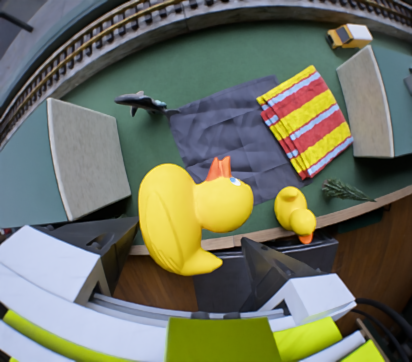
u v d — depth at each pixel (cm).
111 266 6.0
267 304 6.8
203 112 26.1
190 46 23.8
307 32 20.1
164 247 8.6
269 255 9.1
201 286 33.8
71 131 16.6
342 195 20.6
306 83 21.4
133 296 120.8
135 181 30.1
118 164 27.4
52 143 13.6
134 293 119.5
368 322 89.9
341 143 22.6
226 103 25.3
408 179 22.1
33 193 15.3
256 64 23.3
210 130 26.6
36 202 15.5
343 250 89.8
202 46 23.6
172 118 26.8
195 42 23.5
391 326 102.5
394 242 82.3
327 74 21.6
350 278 93.6
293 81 22.2
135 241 33.0
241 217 10.0
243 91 24.6
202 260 10.2
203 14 18.9
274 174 26.8
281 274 6.7
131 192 30.6
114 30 20.5
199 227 10.7
